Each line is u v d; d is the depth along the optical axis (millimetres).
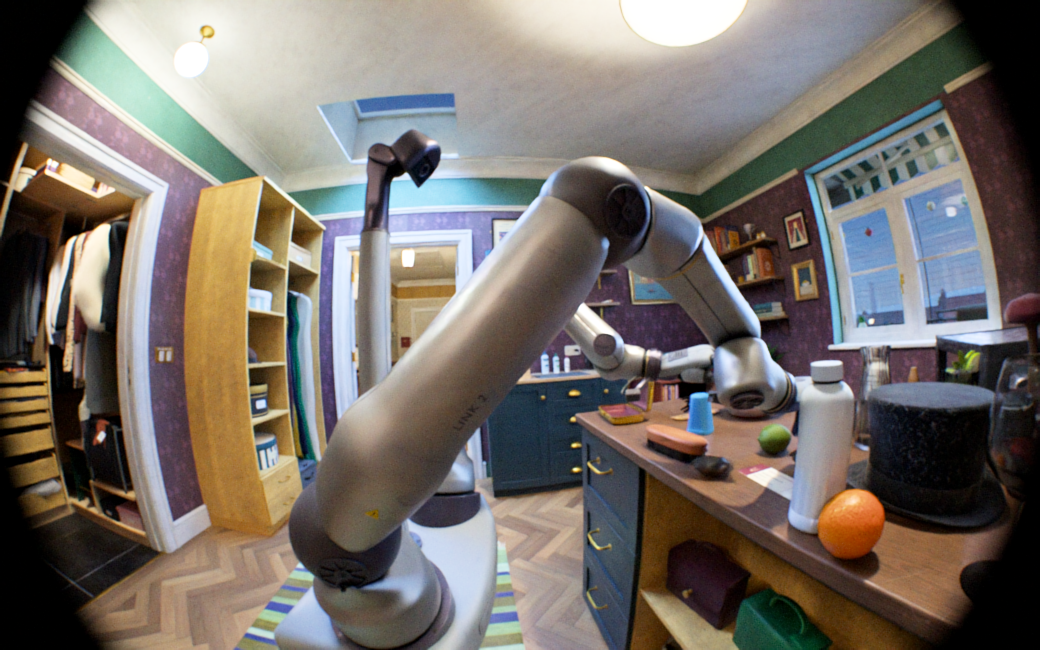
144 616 419
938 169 815
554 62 1590
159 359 1131
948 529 118
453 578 367
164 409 1129
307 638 211
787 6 877
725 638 396
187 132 1188
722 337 356
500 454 2163
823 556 199
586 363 2569
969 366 213
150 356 1069
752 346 323
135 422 905
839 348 1617
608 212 209
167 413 1147
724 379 329
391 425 202
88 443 757
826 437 247
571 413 2265
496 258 224
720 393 333
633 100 1919
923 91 691
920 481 181
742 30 1140
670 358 561
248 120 1578
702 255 270
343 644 217
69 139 408
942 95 582
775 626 301
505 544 1554
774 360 2077
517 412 2208
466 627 276
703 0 751
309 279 2427
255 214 1501
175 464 1126
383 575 232
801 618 272
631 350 592
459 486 566
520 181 2830
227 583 850
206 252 1423
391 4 1064
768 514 313
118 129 677
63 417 894
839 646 243
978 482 115
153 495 891
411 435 202
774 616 323
